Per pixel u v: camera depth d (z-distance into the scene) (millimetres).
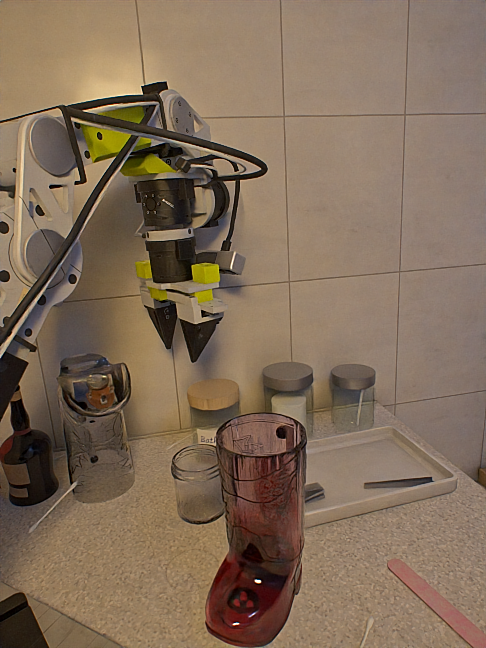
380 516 502
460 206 737
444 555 441
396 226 722
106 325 661
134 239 640
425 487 518
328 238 702
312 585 415
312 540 472
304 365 689
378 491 539
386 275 739
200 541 480
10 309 319
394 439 654
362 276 730
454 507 510
